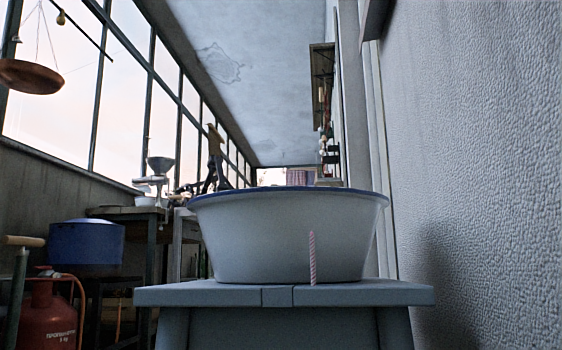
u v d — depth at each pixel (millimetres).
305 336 415
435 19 467
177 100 3969
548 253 257
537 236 269
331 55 2137
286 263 453
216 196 467
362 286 394
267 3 3237
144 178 2327
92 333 1537
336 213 459
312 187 438
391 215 1648
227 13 3360
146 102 3253
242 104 5256
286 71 4377
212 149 4973
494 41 320
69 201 2092
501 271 324
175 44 3820
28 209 1791
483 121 347
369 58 1846
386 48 777
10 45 1784
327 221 456
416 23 550
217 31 3617
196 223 2851
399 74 672
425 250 554
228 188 2596
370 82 1816
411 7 573
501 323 328
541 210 262
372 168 1719
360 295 389
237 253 472
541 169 261
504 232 316
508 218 308
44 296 1296
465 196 396
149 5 3244
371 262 1657
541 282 266
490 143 335
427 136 522
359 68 1878
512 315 308
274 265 455
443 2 436
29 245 1166
